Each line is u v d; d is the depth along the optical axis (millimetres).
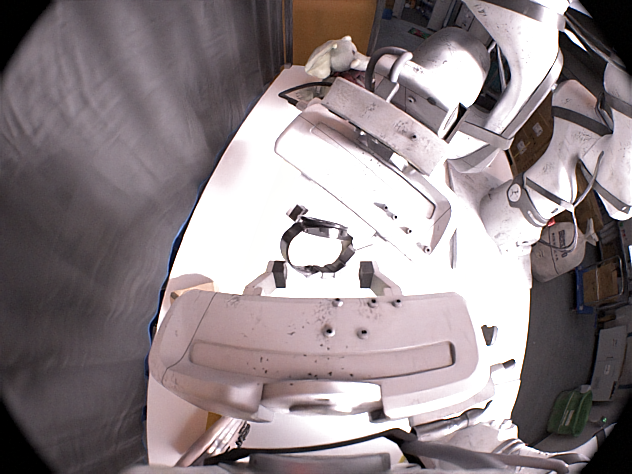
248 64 385
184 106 253
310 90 472
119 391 175
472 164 223
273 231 369
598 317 954
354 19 890
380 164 183
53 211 91
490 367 80
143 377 250
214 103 336
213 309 114
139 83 154
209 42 226
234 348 96
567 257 764
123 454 116
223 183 398
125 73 124
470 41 109
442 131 136
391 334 100
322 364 91
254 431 247
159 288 316
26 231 57
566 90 92
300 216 227
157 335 89
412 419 69
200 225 366
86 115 100
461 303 111
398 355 91
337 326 107
